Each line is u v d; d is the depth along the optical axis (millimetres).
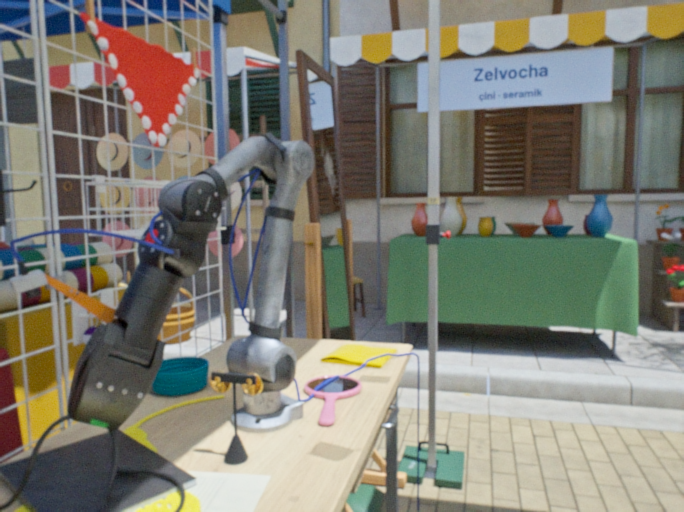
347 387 1017
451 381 3081
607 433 2506
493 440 2445
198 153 4520
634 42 4142
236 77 5052
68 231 594
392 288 3546
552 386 2936
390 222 5088
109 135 4755
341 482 690
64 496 639
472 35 3077
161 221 706
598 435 2492
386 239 5116
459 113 4987
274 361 833
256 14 5226
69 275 2077
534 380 2962
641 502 1931
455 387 3076
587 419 2671
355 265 5190
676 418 2677
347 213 5192
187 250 708
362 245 5150
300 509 630
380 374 1123
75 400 646
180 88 1273
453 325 4234
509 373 3034
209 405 961
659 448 2346
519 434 2505
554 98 3025
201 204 716
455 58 4505
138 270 694
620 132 4651
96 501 629
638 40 4451
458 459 2191
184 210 707
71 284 2065
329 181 1803
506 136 4688
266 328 860
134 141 4685
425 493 2007
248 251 3615
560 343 3661
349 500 1835
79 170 6115
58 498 634
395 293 3552
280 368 836
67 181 6137
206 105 5468
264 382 839
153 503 639
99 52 5413
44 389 1837
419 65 3205
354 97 5053
